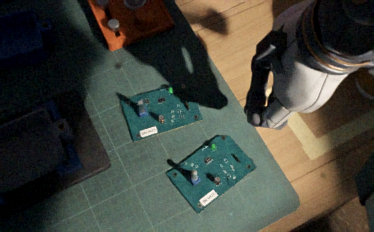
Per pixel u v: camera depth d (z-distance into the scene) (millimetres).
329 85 349
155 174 506
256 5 607
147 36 581
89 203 493
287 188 497
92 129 519
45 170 488
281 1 609
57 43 582
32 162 500
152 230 479
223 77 560
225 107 540
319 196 495
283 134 527
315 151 516
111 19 561
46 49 568
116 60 570
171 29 589
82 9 605
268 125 432
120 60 570
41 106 515
